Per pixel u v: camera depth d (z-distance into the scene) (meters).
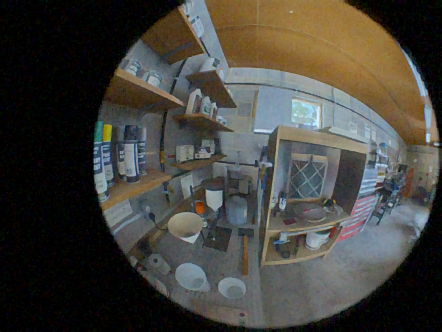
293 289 0.414
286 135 0.611
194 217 0.308
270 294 0.366
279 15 0.266
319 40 0.465
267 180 0.928
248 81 1.132
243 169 1.247
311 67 0.932
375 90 0.751
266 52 0.793
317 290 0.321
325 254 0.813
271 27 0.421
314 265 0.731
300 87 1.188
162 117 0.356
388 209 1.138
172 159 0.496
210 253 0.324
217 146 1.082
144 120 0.231
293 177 1.074
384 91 0.626
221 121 0.954
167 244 0.237
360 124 1.310
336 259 0.720
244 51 0.772
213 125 0.756
